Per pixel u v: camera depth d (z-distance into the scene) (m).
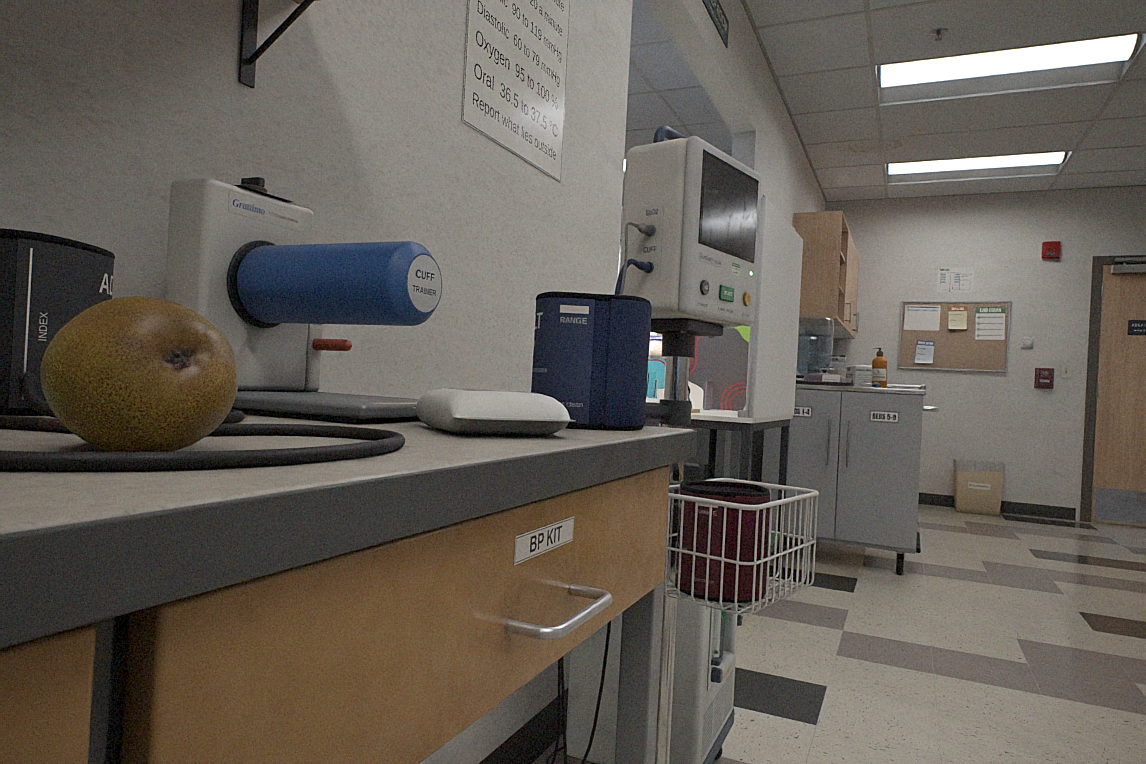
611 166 2.075
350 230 1.131
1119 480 5.907
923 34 3.642
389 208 1.212
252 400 0.681
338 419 0.644
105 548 0.219
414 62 1.255
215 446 0.413
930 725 2.087
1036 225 6.190
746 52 3.563
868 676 2.423
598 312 0.724
